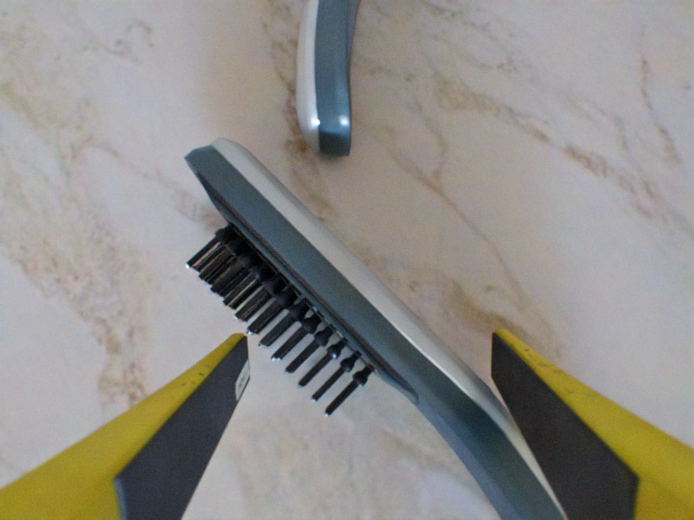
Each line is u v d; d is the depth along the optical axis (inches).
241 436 5.96
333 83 5.55
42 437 5.91
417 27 7.39
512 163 6.88
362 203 6.70
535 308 6.39
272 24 7.37
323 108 5.63
